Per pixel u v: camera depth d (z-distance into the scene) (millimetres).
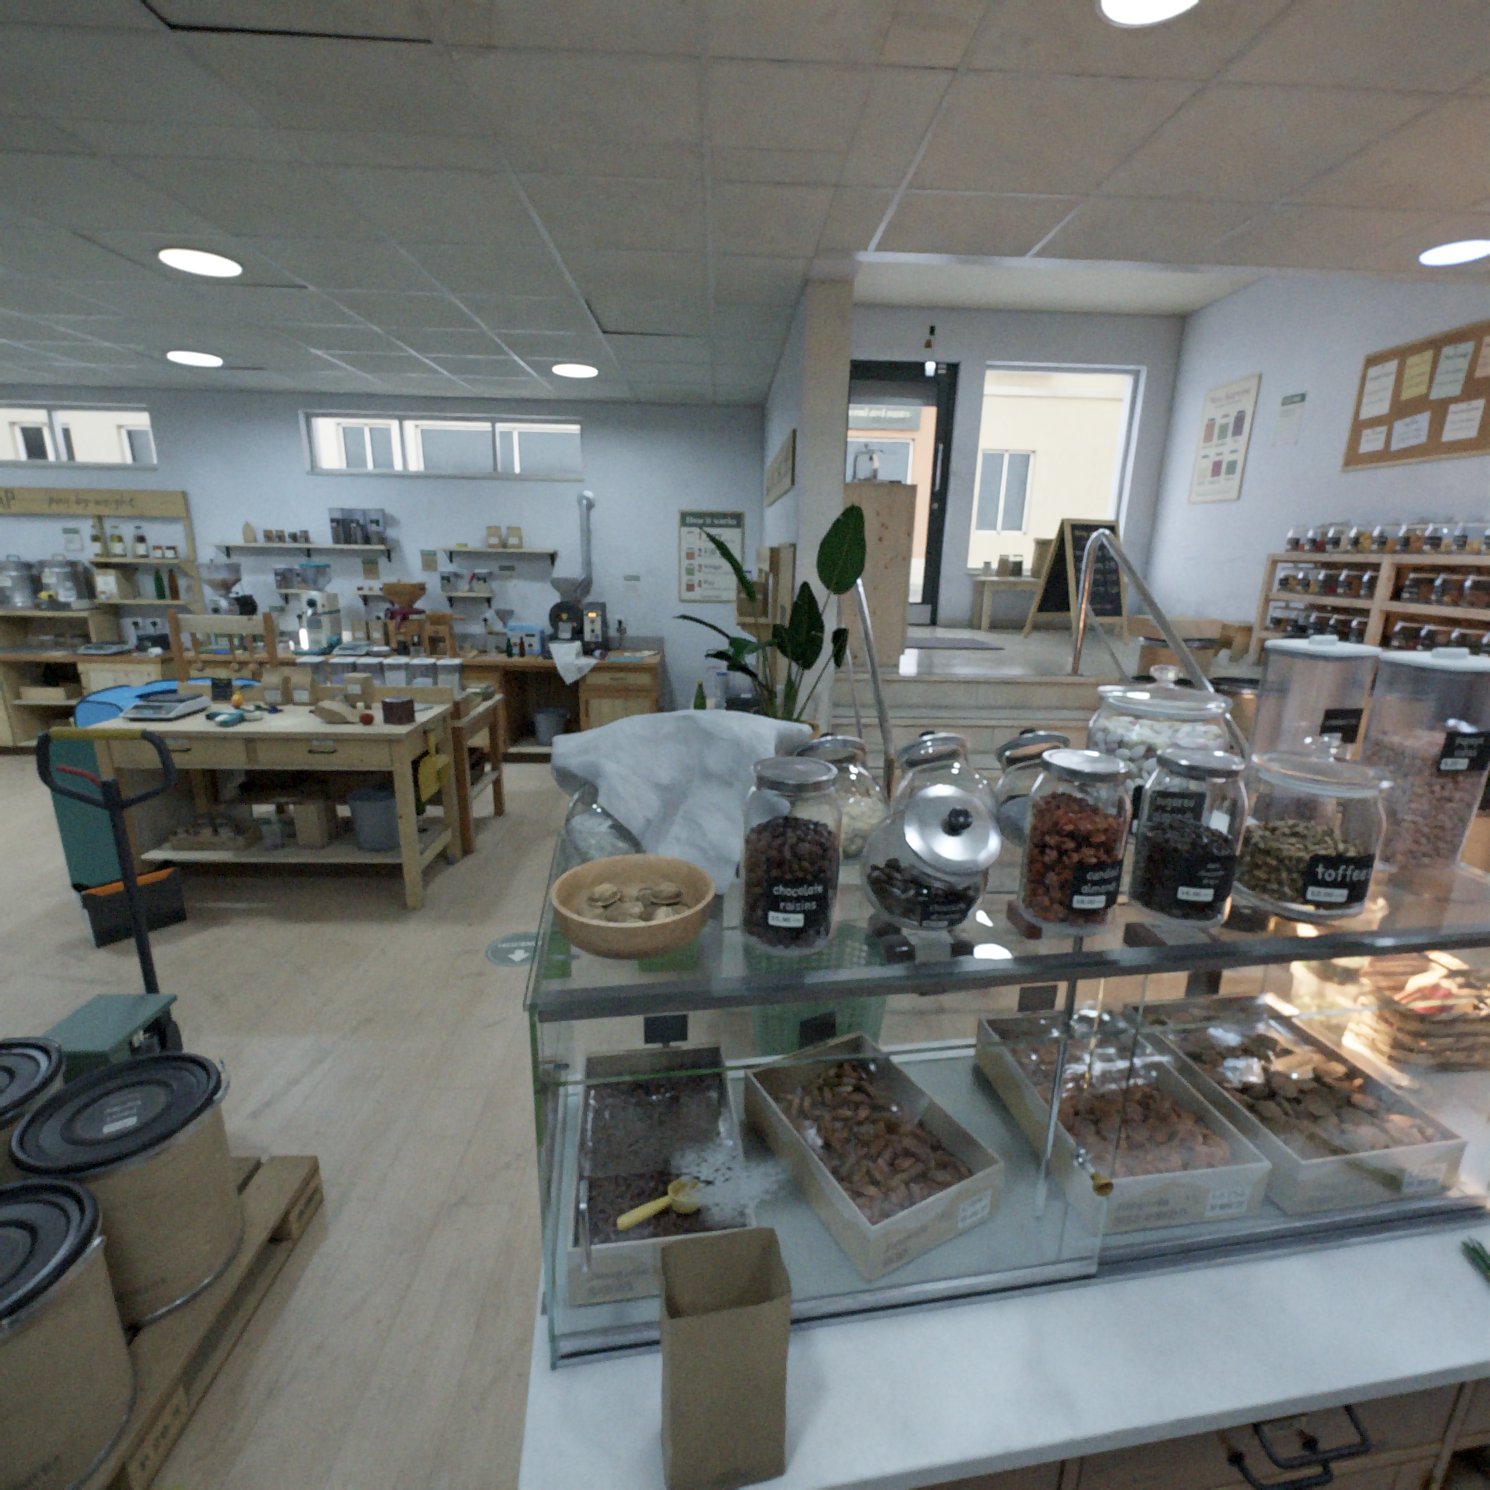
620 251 2882
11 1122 1570
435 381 5329
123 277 3306
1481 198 2316
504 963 3164
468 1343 1664
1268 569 4489
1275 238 2638
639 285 3261
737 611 4899
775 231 2672
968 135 2029
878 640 4203
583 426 5983
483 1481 1420
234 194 2477
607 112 1958
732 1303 769
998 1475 822
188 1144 1553
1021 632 6231
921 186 2319
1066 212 2473
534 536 6184
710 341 4128
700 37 1659
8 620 6045
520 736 6350
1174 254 2797
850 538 2982
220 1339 1639
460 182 2359
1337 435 4456
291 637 6308
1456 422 3724
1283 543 4873
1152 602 3349
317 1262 1842
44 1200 1355
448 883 3892
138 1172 1478
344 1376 1593
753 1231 751
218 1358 1601
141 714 3449
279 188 2428
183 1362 1484
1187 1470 876
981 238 2693
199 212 2622
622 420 5982
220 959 3148
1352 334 4358
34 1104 1614
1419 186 2250
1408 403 3988
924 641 5414
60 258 3093
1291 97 1830
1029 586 6138
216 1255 1641
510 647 5997
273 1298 1753
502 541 6104
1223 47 1656
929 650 4976
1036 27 1606
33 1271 1229
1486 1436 959
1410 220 2476
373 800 3846
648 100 1901
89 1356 1286
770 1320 683
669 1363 677
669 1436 704
